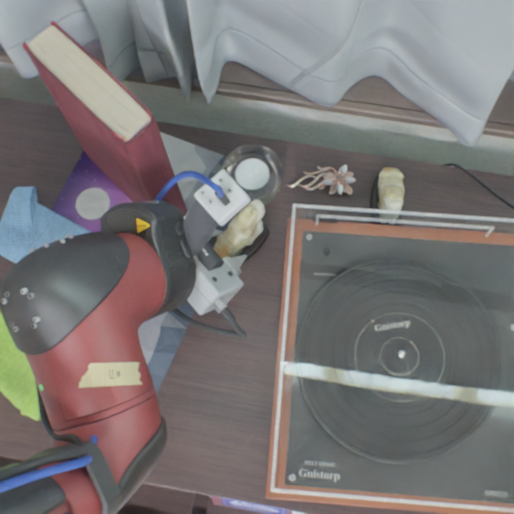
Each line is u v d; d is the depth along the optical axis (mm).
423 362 678
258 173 815
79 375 524
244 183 811
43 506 457
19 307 520
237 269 739
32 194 842
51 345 520
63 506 473
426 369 676
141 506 1141
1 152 864
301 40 751
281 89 869
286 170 851
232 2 769
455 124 812
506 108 857
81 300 522
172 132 869
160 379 775
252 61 850
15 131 873
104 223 637
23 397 748
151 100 952
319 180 847
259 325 793
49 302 515
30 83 967
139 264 586
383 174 790
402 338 685
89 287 528
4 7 753
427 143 930
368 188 843
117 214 627
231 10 783
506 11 624
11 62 896
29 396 747
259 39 805
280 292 804
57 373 526
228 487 739
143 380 553
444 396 667
